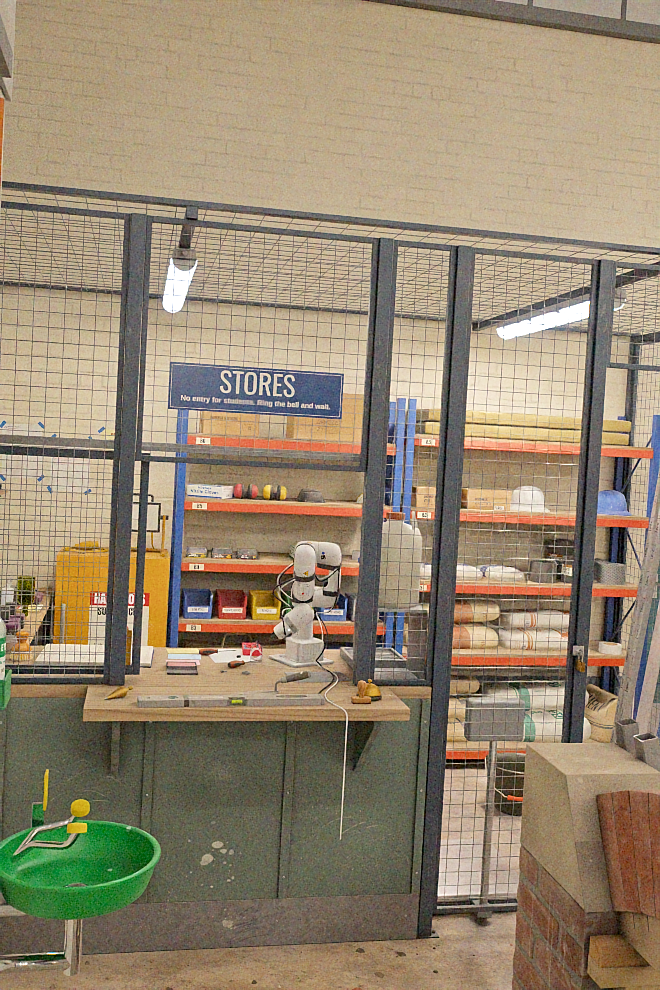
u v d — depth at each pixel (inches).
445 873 140.71
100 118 210.34
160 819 131.12
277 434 221.00
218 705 121.90
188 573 218.56
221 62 214.75
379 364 134.25
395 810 137.50
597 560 229.12
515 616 217.96
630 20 232.83
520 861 85.47
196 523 218.39
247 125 216.48
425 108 224.13
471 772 213.53
